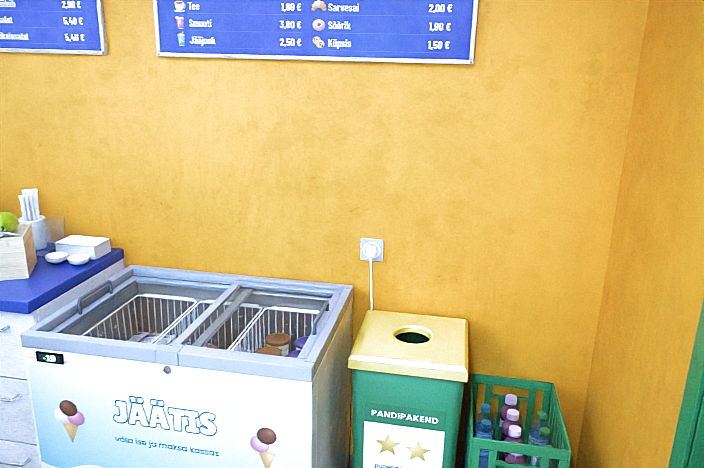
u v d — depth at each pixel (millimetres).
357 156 2095
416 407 1896
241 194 2221
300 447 1705
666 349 1425
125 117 2223
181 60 2118
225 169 2205
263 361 1655
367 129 2061
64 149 2310
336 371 1995
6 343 1953
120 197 2323
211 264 2330
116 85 2193
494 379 2213
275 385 1662
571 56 1871
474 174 2034
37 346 1785
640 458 1551
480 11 1885
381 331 2037
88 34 2143
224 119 2150
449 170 2047
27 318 1908
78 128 2273
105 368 1759
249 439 1732
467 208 2072
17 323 1921
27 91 2270
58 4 2133
